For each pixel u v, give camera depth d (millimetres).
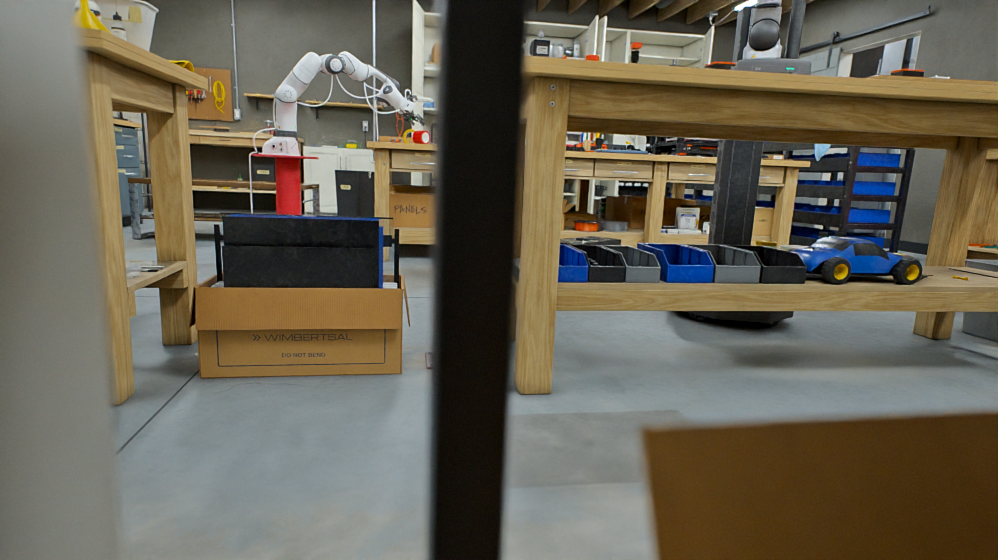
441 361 286
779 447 268
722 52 8019
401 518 1031
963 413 293
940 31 5364
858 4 6296
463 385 290
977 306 1918
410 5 7258
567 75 1444
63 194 204
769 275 1796
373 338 1711
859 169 4362
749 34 2422
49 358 197
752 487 260
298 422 1395
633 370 1868
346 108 7356
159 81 1699
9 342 177
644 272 1720
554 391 1658
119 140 4867
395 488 1126
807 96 1605
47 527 198
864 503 270
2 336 174
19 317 181
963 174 2303
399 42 7315
